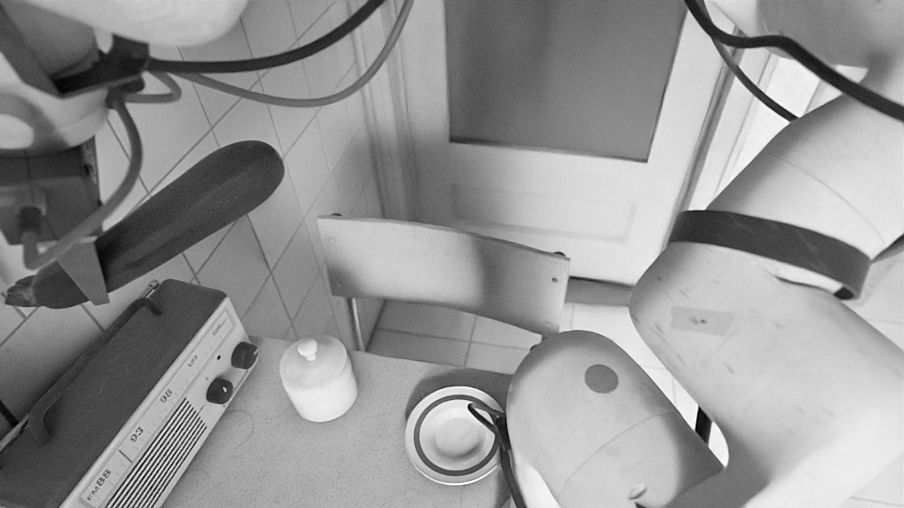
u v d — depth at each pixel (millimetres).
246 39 839
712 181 1359
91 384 514
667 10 1188
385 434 633
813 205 274
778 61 1139
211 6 202
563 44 1277
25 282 365
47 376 567
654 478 285
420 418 632
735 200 300
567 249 1720
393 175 1510
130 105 631
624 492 286
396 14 1261
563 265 753
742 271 283
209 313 583
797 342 257
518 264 784
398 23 324
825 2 274
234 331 625
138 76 264
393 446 623
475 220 1713
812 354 252
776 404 255
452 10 1262
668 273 310
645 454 294
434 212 1698
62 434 479
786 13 306
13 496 443
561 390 326
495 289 830
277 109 952
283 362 615
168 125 695
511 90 1382
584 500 300
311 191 1124
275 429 636
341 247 832
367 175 1441
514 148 1488
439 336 1657
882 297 1797
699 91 1287
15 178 254
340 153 1247
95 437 478
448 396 653
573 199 1593
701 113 1325
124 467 499
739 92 1187
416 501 580
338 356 620
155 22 201
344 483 593
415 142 1521
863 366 245
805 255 272
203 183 385
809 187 275
